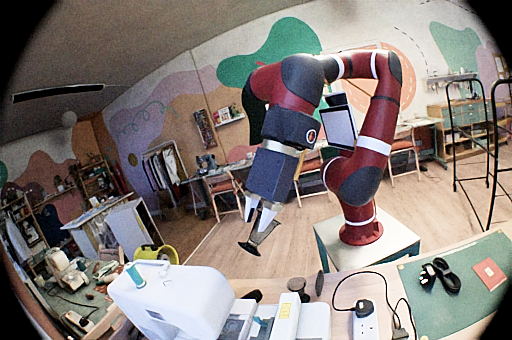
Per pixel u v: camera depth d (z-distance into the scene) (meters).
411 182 2.414
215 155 3.778
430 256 0.512
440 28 2.037
